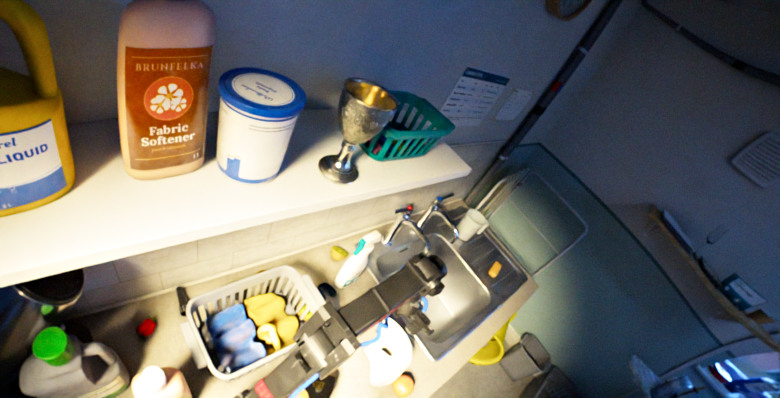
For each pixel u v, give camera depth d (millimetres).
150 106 286
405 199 1248
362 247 867
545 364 1905
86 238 268
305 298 804
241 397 547
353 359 850
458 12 653
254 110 331
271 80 391
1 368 359
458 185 1506
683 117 1226
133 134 298
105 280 591
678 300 1346
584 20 1017
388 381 792
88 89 337
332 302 955
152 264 659
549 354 2023
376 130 439
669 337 1385
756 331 929
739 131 1024
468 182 1565
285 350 665
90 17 276
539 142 1874
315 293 802
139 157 320
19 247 219
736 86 1002
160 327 689
